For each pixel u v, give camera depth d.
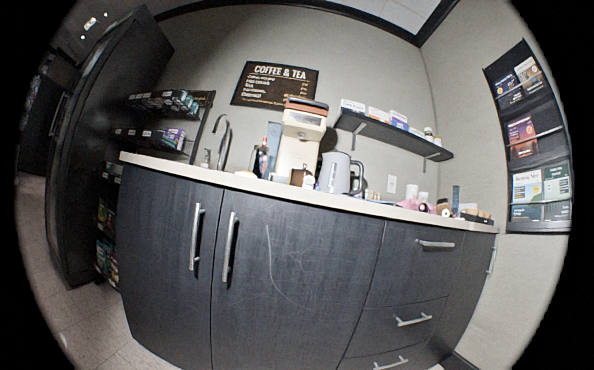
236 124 1.052
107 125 0.635
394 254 0.425
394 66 1.167
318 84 1.103
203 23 1.146
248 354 0.376
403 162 1.079
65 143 0.306
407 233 0.432
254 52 1.114
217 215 0.415
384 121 0.932
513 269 0.259
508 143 0.399
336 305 0.405
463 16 0.429
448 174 0.971
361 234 0.426
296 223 0.422
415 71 1.181
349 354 0.387
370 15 1.148
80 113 0.376
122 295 0.362
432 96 1.157
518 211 0.301
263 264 0.409
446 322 0.403
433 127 1.127
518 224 0.282
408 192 0.947
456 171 0.886
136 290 0.373
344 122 0.969
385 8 0.998
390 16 1.072
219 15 1.161
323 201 0.410
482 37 0.354
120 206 0.399
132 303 0.364
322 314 0.401
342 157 0.739
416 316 0.406
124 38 0.458
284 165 0.740
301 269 0.412
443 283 0.421
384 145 1.083
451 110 0.924
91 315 0.269
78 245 0.426
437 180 1.084
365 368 0.379
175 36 1.123
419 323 0.403
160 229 0.403
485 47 0.374
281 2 1.173
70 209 0.386
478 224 0.428
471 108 0.701
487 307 0.335
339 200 0.412
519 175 0.320
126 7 0.640
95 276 0.532
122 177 0.408
